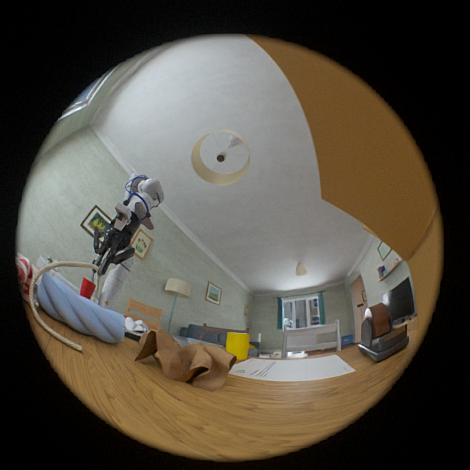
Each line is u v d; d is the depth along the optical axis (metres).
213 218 2.076
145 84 0.359
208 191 1.669
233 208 1.871
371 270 1.820
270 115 0.795
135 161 1.245
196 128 0.977
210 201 1.806
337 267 2.912
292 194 1.533
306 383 0.109
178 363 0.144
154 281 1.591
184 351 0.190
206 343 0.449
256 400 0.086
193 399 0.078
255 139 1.048
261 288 4.569
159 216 1.854
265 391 0.110
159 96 0.573
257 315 4.703
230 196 1.706
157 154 1.209
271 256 2.789
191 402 0.070
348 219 1.617
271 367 0.235
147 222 0.299
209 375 0.147
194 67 0.318
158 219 1.830
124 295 1.144
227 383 0.143
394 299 0.768
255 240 2.411
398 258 0.860
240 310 3.872
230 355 0.171
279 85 0.473
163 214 1.934
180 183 1.580
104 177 0.983
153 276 1.595
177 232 2.177
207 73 0.412
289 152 1.094
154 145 1.101
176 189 1.662
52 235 0.396
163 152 1.196
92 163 0.764
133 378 0.076
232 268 3.448
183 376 0.111
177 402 0.063
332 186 0.087
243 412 0.059
